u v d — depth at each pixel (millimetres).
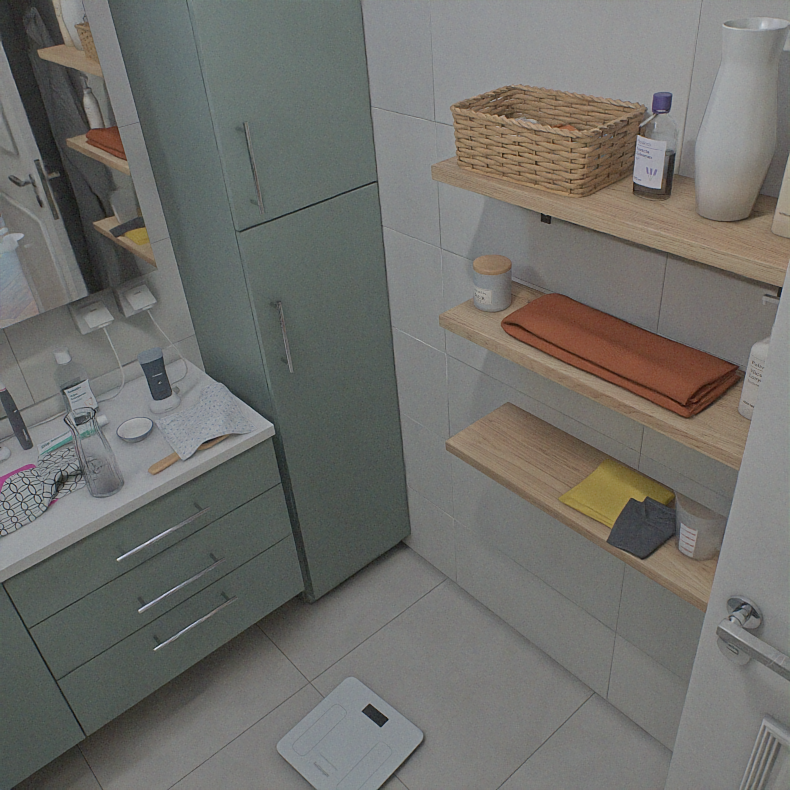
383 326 2166
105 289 2006
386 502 2500
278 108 1679
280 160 1734
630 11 1249
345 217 1922
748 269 1046
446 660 2334
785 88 1120
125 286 1994
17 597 1654
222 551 2003
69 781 2111
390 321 2188
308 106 1726
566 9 1336
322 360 2063
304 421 2110
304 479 2202
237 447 1879
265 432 1920
